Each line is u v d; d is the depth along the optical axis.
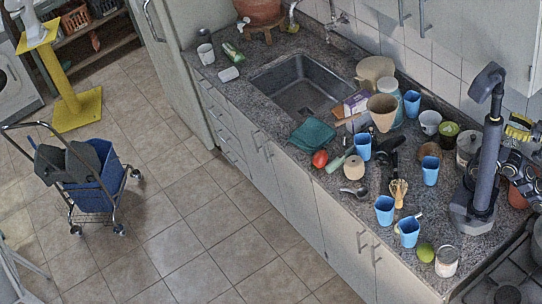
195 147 3.560
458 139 1.834
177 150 3.573
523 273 1.581
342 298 2.597
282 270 2.780
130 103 4.048
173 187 3.343
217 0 2.801
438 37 1.418
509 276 1.587
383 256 1.936
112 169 3.099
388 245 1.745
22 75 3.998
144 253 3.020
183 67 2.917
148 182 3.415
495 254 1.712
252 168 2.918
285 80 2.678
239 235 2.993
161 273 2.902
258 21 2.561
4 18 4.100
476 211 1.524
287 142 2.169
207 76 2.585
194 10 2.756
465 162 1.829
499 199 1.774
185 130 3.699
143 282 2.878
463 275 1.605
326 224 2.323
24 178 3.691
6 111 4.082
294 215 2.694
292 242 2.893
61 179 2.830
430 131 1.977
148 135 3.740
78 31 4.210
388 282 2.034
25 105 4.158
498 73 1.168
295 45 2.628
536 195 1.466
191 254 2.958
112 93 4.195
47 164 2.801
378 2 1.573
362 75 2.127
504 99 1.732
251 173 2.998
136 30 4.474
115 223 3.028
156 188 3.365
